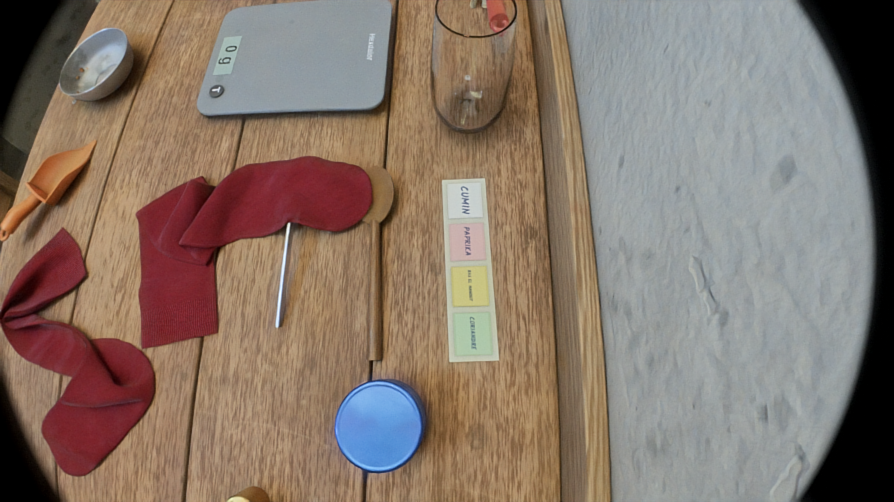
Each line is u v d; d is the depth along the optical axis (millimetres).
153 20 491
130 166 418
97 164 422
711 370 163
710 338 165
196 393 342
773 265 129
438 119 417
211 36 472
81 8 1038
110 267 382
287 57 430
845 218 96
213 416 335
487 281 360
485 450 320
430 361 343
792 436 112
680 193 191
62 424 327
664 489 191
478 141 408
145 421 335
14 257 392
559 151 345
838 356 96
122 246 389
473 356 342
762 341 133
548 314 352
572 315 305
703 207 172
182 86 449
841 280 98
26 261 389
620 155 264
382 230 383
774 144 127
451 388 336
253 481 318
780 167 124
